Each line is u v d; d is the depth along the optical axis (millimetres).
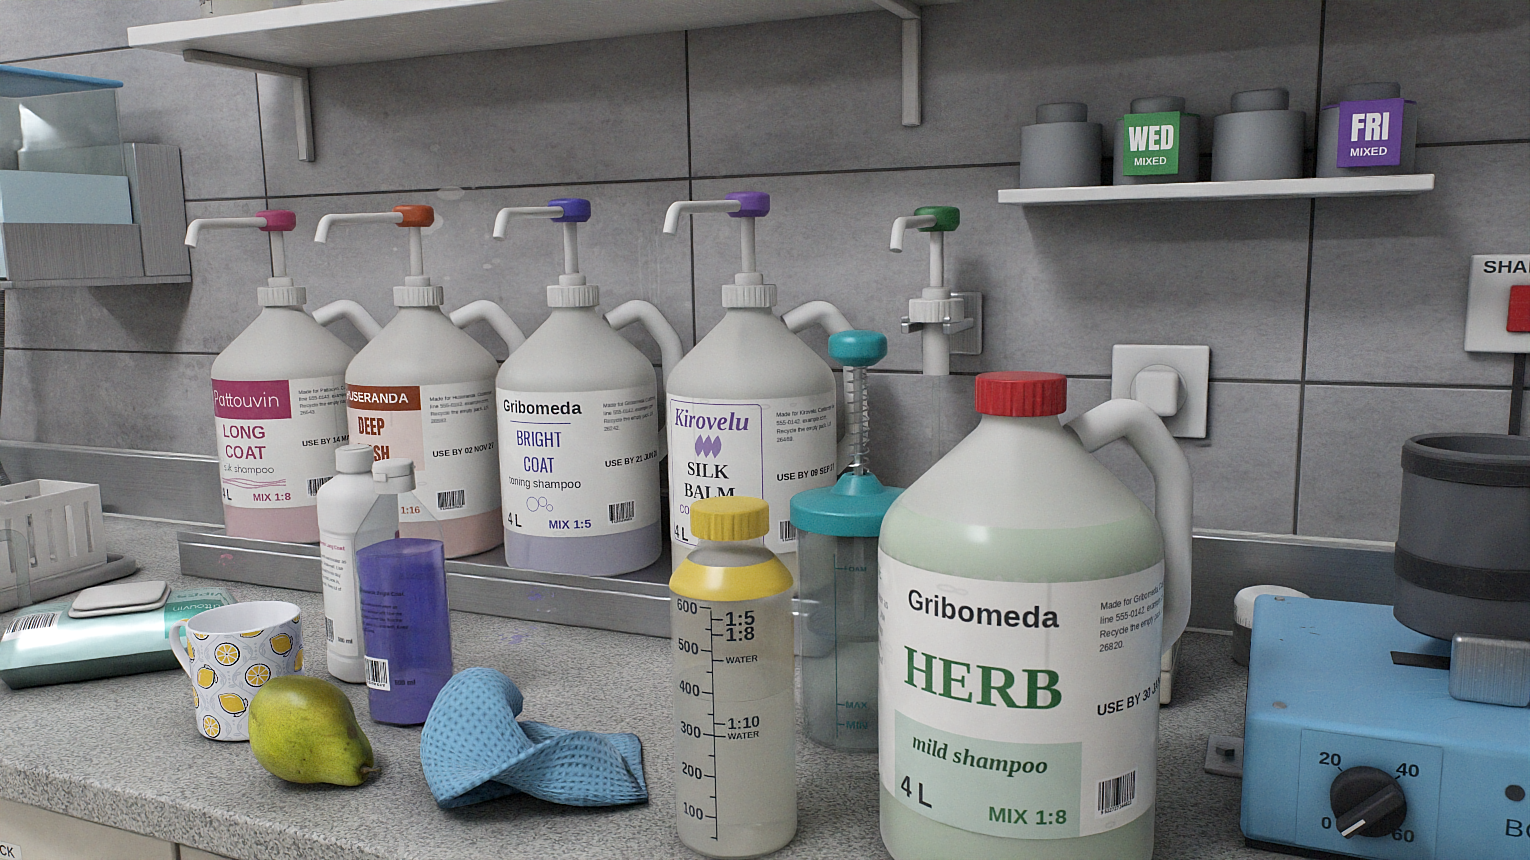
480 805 764
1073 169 1000
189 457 1584
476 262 1365
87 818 818
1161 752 825
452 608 1180
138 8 1515
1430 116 964
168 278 1514
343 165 1421
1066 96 1075
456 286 1381
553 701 939
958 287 1142
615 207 1280
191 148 1515
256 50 1284
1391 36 966
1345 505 1034
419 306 1236
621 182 1273
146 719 917
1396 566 746
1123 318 1085
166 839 788
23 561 1236
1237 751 815
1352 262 1003
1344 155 906
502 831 730
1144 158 964
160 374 1601
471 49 1303
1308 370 1029
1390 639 797
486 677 802
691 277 1256
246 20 1178
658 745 852
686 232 1251
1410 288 988
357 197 1420
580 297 1147
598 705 929
